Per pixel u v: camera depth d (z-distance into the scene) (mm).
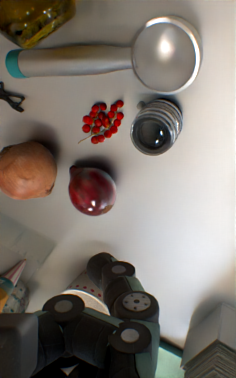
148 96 375
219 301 513
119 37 352
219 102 354
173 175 420
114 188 425
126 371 155
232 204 415
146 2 326
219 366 444
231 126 364
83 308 191
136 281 240
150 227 478
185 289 523
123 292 226
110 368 164
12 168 407
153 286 543
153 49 336
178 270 506
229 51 326
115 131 403
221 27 317
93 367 193
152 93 372
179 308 552
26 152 414
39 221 548
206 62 338
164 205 449
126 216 482
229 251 455
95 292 523
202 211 435
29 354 103
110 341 170
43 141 457
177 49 334
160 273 522
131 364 158
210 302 520
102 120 393
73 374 193
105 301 243
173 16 298
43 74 373
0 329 94
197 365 494
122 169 440
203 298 521
